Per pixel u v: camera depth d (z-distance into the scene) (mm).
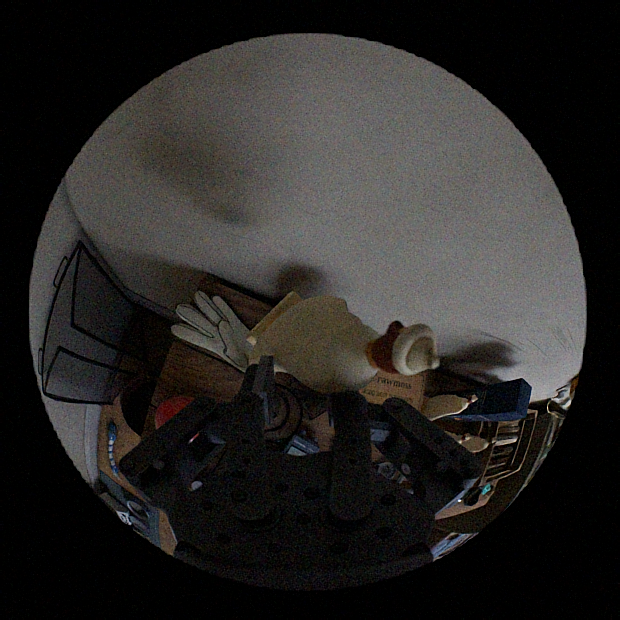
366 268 370
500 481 636
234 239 409
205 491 63
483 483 417
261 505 54
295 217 319
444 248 274
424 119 144
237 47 93
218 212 352
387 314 475
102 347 869
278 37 80
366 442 80
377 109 154
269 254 420
